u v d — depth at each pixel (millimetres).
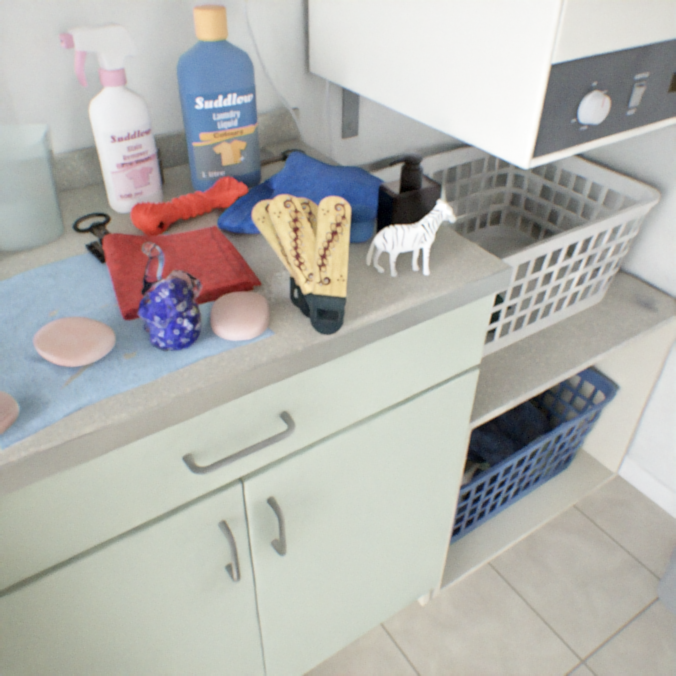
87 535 706
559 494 1657
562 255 1179
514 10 762
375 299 799
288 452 832
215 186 988
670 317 1362
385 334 787
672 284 1429
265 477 830
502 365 1228
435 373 931
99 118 889
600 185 1501
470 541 1541
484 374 1206
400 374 883
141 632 853
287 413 781
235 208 955
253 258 877
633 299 1415
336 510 971
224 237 898
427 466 1061
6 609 693
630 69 842
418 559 1235
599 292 1374
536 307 1248
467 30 833
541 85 765
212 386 669
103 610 786
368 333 768
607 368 1618
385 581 1202
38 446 597
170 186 1061
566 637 1372
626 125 903
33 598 708
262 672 1112
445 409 998
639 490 1692
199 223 957
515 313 1214
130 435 641
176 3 1014
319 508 942
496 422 1692
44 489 639
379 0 956
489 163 1626
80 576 732
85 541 709
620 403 1620
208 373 683
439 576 1341
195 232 901
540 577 1486
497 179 1676
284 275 842
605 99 812
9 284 816
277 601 1014
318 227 763
